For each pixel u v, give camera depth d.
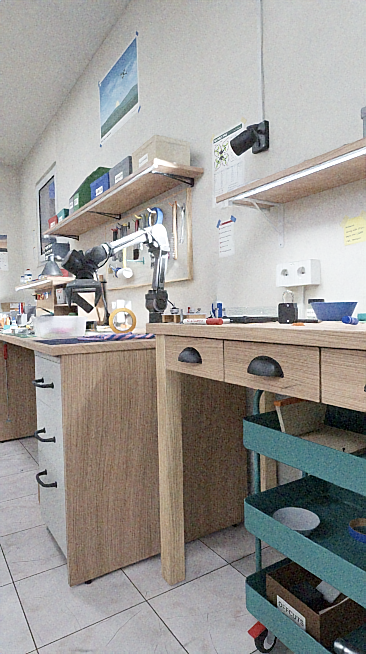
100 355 1.277
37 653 1.020
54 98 3.406
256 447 0.965
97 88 2.814
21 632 1.088
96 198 2.242
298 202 1.383
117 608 1.169
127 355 1.326
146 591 1.237
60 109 3.523
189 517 1.472
